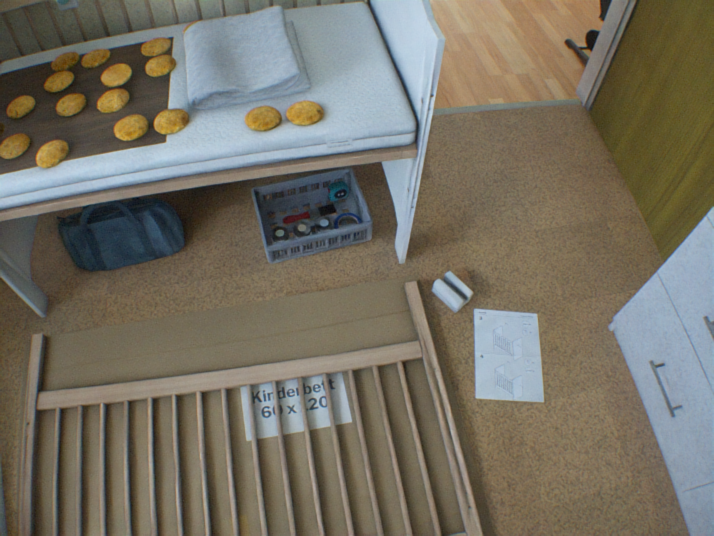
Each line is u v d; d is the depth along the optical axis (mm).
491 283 1655
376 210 1810
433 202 1833
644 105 1709
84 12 1367
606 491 1292
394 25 1268
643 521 1240
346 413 1415
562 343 1540
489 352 1522
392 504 1282
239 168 1205
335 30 1381
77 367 1467
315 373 1454
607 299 1625
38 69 1311
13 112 1187
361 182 1879
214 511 1262
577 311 1601
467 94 2166
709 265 1063
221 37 1274
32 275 1648
